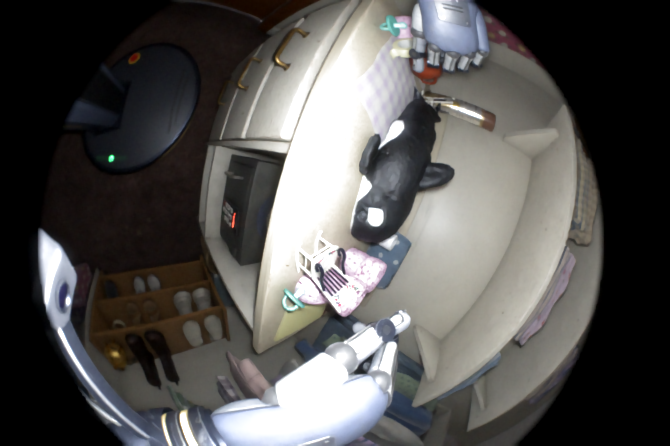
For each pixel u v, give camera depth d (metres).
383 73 0.163
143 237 0.552
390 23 0.069
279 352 0.854
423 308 0.484
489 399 0.137
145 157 0.297
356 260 0.355
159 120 0.267
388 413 0.294
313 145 0.168
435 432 0.248
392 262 0.459
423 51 0.072
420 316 0.491
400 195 0.239
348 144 0.207
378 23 0.082
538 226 0.135
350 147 0.213
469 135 0.308
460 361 0.232
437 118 0.271
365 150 0.224
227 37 0.273
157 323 0.399
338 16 0.088
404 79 0.203
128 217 0.439
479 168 0.315
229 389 0.265
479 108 0.200
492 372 0.225
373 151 0.219
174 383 0.373
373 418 0.051
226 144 0.390
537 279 0.106
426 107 0.218
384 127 0.244
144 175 0.440
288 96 0.178
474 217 0.354
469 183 0.350
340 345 0.084
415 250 0.497
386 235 0.290
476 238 0.356
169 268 0.698
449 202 0.405
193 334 0.520
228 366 0.637
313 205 0.221
